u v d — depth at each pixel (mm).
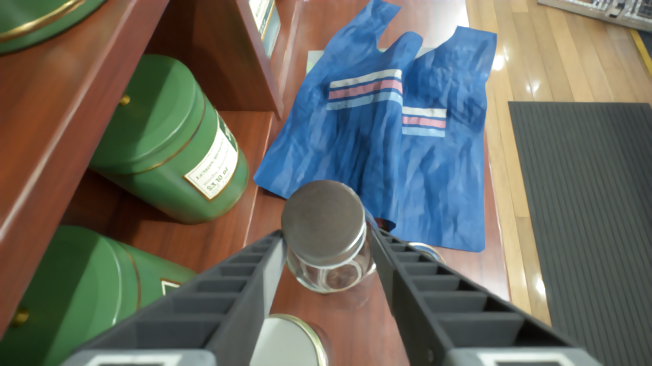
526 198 1306
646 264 1148
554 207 1272
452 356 67
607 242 1196
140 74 283
